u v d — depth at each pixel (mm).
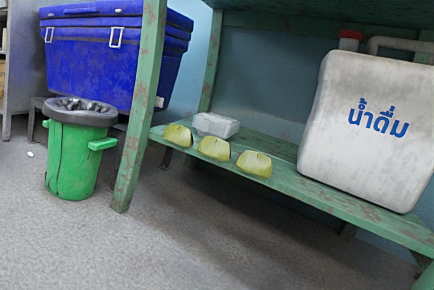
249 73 822
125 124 904
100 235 669
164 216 736
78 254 602
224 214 711
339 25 446
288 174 417
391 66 207
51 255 601
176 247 595
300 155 412
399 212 196
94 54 943
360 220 225
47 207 804
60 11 1032
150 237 646
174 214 742
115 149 1293
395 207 204
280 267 439
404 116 194
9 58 1207
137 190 900
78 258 588
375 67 235
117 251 604
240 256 516
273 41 705
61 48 1100
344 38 316
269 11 650
